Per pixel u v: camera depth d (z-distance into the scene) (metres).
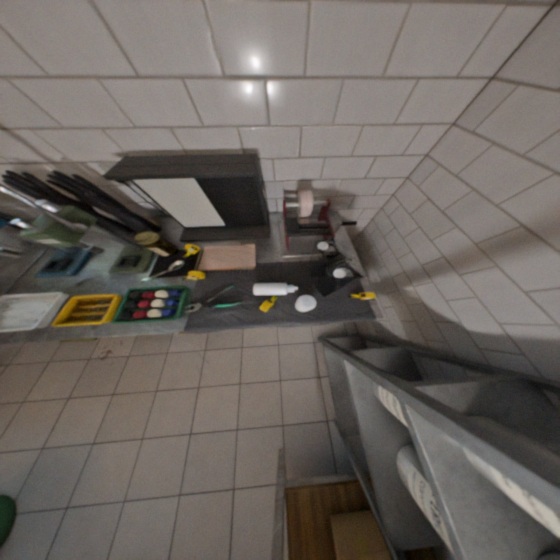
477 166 0.429
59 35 0.293
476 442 0.198
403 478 0.484
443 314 0.561
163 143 0.477
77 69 0.333
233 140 0.482
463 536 0.239
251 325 0.495
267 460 0.887
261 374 1.110
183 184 0.489
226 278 0.590
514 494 0.223
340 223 0.527
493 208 0.405
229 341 1.227
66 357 1.158
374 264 0.955
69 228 0.413
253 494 0.821
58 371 1.110
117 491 0.823
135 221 0.636
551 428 0.306
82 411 0.995
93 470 0.862
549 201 0.321
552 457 0.218
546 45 0.308
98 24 0.285
